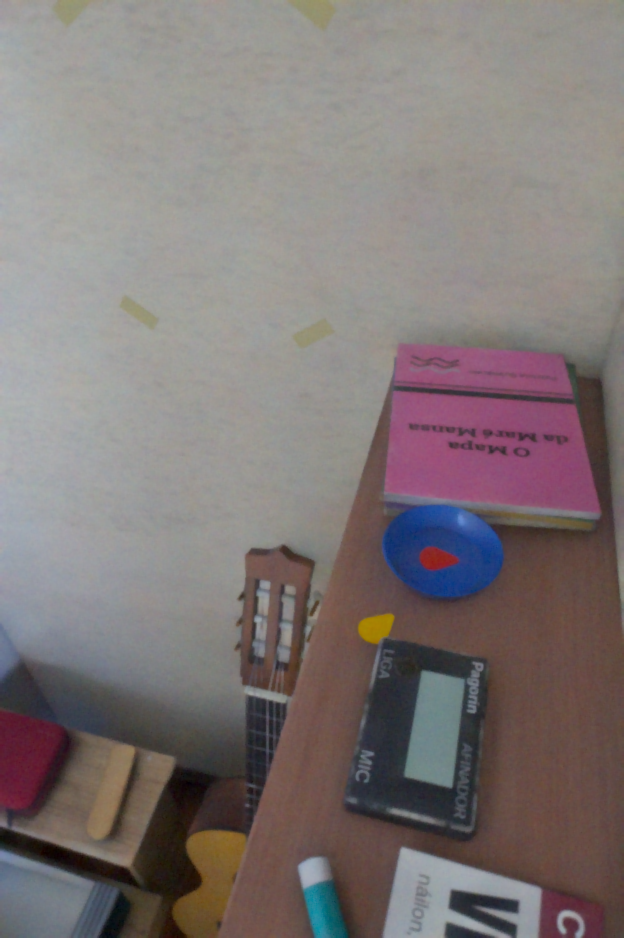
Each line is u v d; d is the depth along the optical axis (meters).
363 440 0.758
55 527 1.046
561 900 0.296
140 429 0.843
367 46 0.494
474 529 0.459
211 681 1.259
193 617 1.118
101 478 0.931
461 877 0.305
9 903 1.233
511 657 0.399
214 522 0.930
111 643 1.264
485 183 0.538
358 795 0.325
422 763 0.336
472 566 0.444
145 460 0.881
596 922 0.289
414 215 0.571
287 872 0.315
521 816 0.331
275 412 0.765
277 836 0.327
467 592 0.412
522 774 0.347
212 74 0.536
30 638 1.348
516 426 0.522
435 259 0.593
